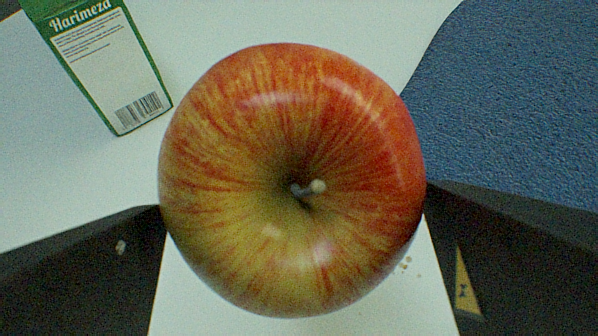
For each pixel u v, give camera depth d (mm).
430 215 118
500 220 74
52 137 347
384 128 99
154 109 340
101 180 321
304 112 95
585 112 313
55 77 384
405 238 105
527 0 379
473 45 355
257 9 410
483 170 293
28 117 361
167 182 103
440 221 109
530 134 307
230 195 99
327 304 105
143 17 418
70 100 367
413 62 358
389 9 395
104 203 310
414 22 383
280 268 102
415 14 388
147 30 407
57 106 365
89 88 296
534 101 322
